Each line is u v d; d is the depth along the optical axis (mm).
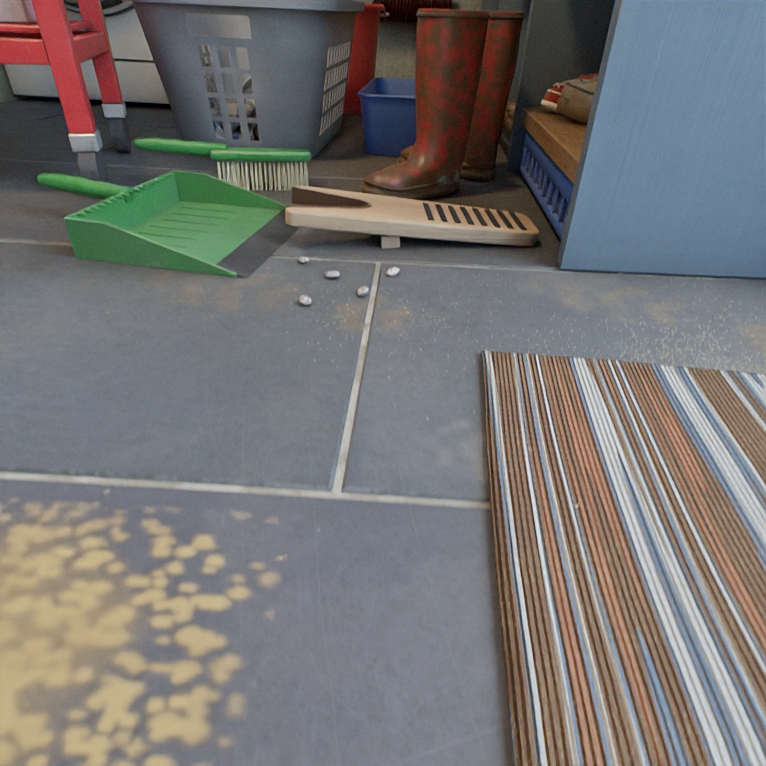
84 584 290
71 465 365
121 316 541
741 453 387
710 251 652
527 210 880
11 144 1142
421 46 802
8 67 1551
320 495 352
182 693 247
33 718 237
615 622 276
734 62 548
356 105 1641
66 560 303
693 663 260
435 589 294
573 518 331
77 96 790
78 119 805
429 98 827
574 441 392
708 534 325
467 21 779
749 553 314
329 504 342
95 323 527
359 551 313
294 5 914
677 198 621
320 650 265
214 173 1015
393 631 274
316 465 372
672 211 629
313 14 957
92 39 903
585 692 247
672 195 620
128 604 282
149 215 783
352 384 457
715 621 278
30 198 846
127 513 332
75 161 1048
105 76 1036
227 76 1392
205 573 298
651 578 298
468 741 234
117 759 226
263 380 455
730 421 418
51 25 742
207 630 272
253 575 298
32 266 633
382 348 504
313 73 1025
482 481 363
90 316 538
